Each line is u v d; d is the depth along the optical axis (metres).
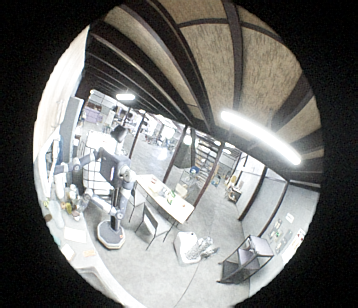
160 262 1.009
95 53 0.484
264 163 1.752
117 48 0.490
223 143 2.277
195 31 0.365
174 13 0.199
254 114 1.001
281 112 0.474
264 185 2.841
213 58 0.605
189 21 0.268
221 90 1.036
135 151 6.573
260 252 0.532
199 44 0.503
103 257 0.527
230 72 0.660
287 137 0.688
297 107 0.188
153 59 0.918
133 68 1.221
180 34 0.436
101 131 6.154
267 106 0.671
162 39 0.417
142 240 1.323
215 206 4.281
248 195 4.225
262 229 1.400
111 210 0.531
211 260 1.266
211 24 0.240
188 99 1.826
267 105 0.659
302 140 0.355
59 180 0.301
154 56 0.850
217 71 0.754
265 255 0.421
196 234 2.080
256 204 2.830
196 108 2.079
